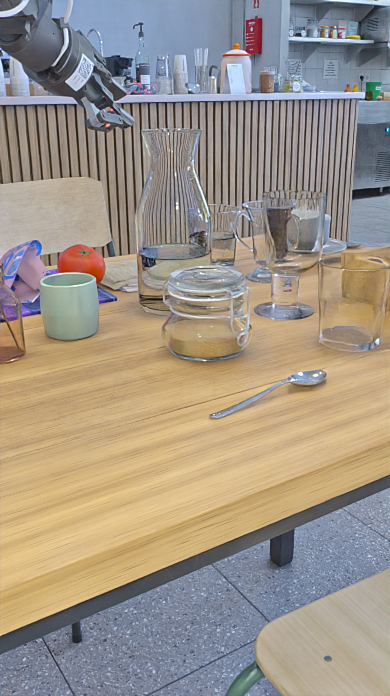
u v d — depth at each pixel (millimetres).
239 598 1417
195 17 5821
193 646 1295
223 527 454
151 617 1368
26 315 830
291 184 3741
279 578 1473
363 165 6446
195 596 1423
